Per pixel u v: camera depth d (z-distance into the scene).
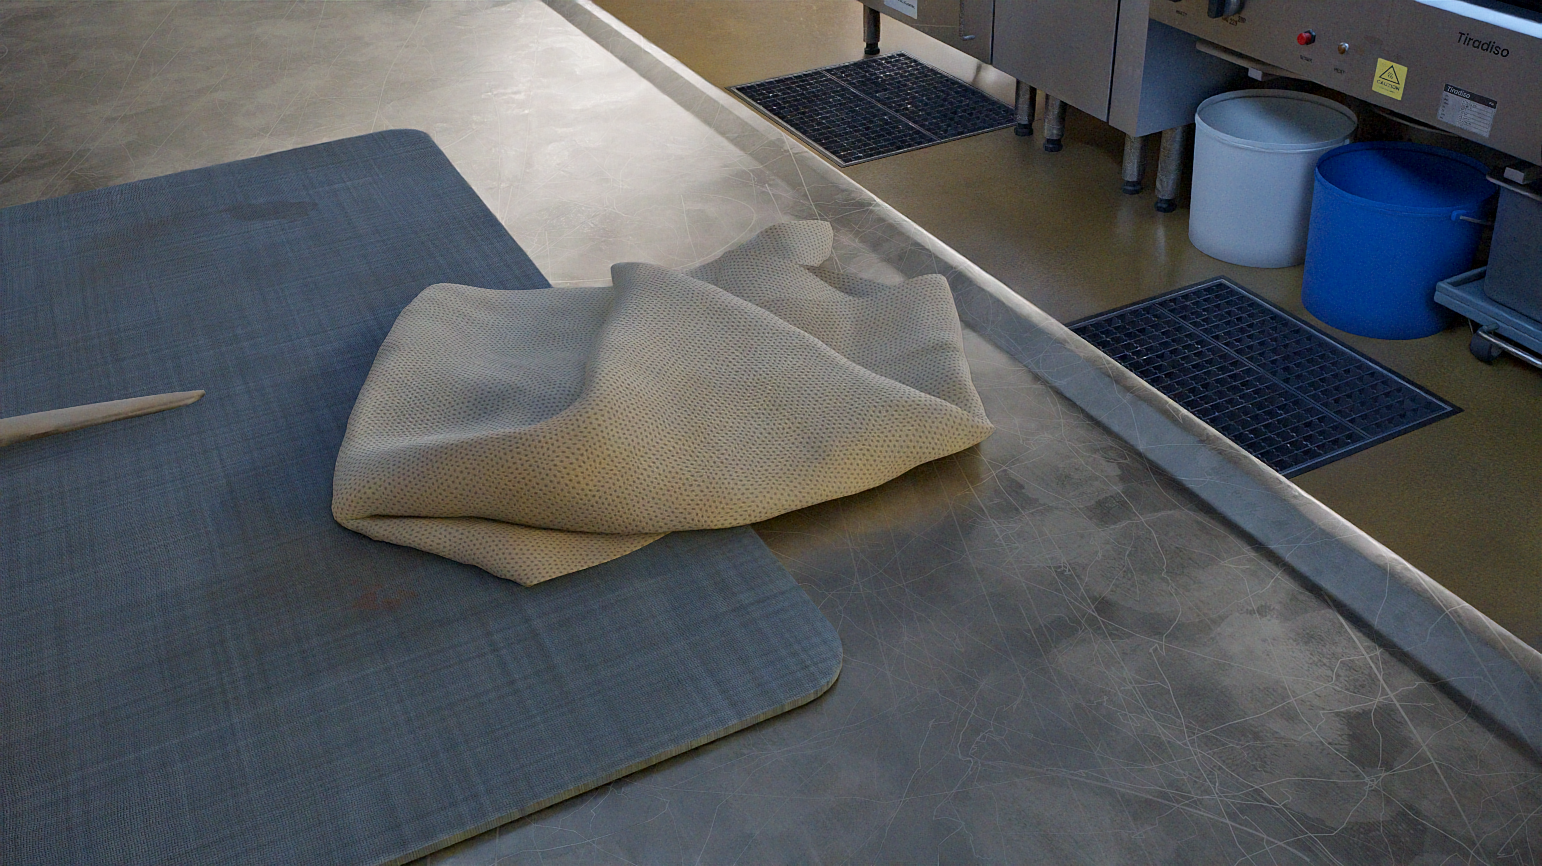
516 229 0.711
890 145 3.164
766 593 0.454
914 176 2.983
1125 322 2.412
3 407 0.575
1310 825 0.370
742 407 0.505
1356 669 0.418
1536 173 1.972
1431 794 0.377
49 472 0.533
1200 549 0.469
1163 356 2.330
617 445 0.472
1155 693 0.413
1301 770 0.386
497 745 0.402
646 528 0.473
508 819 0.381
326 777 0.394
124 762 0.402
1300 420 2.158
